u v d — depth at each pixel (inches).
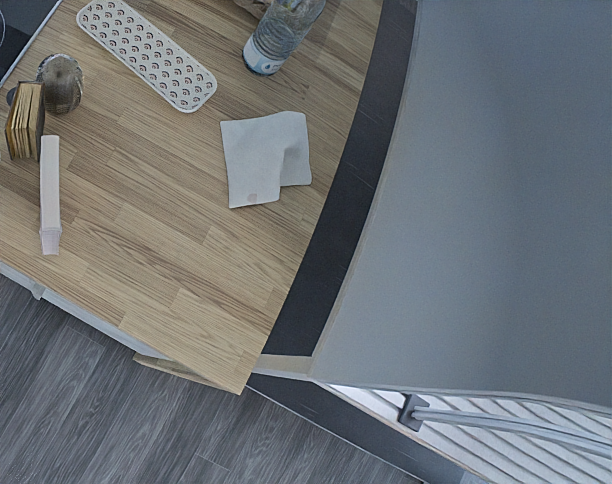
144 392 63.16
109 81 34.32
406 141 31.57
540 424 16.87
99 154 33.07
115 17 35.30
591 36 15.17
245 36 35.33
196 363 29.96
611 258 11.00
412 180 28.39
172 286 31.07
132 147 33.19
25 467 60.94
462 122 24.00
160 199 32.36
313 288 57.15
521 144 17.08
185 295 30.93
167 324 30.53
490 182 19.09
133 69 33.60
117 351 64.41
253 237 31.77
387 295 25.41
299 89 34.33
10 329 65.09
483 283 16.94
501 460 27.18
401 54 65.34
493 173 19.02
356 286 29.77
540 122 16.03
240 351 30.10
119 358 64.20
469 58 25.00
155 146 33.21
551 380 11.00
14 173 32.77
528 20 19.09
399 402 28.83
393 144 34.21
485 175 19.77
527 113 17.17
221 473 60.49
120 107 33.86
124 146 33.20
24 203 32.31
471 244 19.11
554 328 11.71
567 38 16.17
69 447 61.56
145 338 30.34
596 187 12.32
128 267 31.35
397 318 23.21
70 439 61.80
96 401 62.93
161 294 30.96
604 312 10.53
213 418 62.26
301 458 60.64
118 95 34.07
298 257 31.46
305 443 61.13
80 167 32.86
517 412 28.03
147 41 34.83
